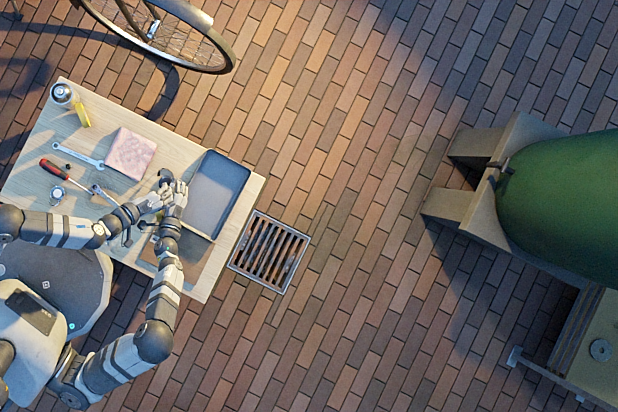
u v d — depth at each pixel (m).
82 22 2.019
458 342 1.979
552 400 1.972
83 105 1.385
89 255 1.743
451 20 2.025
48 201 1.376
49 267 1.741
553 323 1.983
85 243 1.060
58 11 2.021
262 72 2.015
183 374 1.972
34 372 1.056
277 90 2.012
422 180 2.001
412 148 2.005
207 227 1.372
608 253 1.226
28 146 1.381
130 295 1.981
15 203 1.375
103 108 1.385
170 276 1.109
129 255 1.371
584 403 1.972
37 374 1.056
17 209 0.992
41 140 1.381
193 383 1.971
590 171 1.278
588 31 2.024
